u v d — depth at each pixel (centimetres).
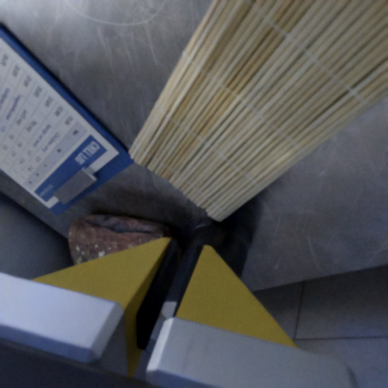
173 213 37.5
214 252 8.3
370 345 38.1
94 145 33.9
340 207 27.2
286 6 18.0
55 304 5.4
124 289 6.5
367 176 24.2
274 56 20.2
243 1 18.4
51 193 45.1
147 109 28.3
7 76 31.9
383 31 17.1
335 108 20.8
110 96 29.0
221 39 20.5
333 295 46.7
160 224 39.0
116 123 31.0
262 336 5.5
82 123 32.3
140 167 34.2
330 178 25.6
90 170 36.9
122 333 5.7
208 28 20.5
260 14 18.7
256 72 21.5
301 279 36.4
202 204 32.8
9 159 43.2
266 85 21.7
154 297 7.2
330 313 45.2
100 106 30.3
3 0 26.5
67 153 36.9
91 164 36.5
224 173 28.7
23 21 27.2
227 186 29.6
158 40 23.4
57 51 27.9
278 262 35.9
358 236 28.6
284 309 52.5
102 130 32.0
